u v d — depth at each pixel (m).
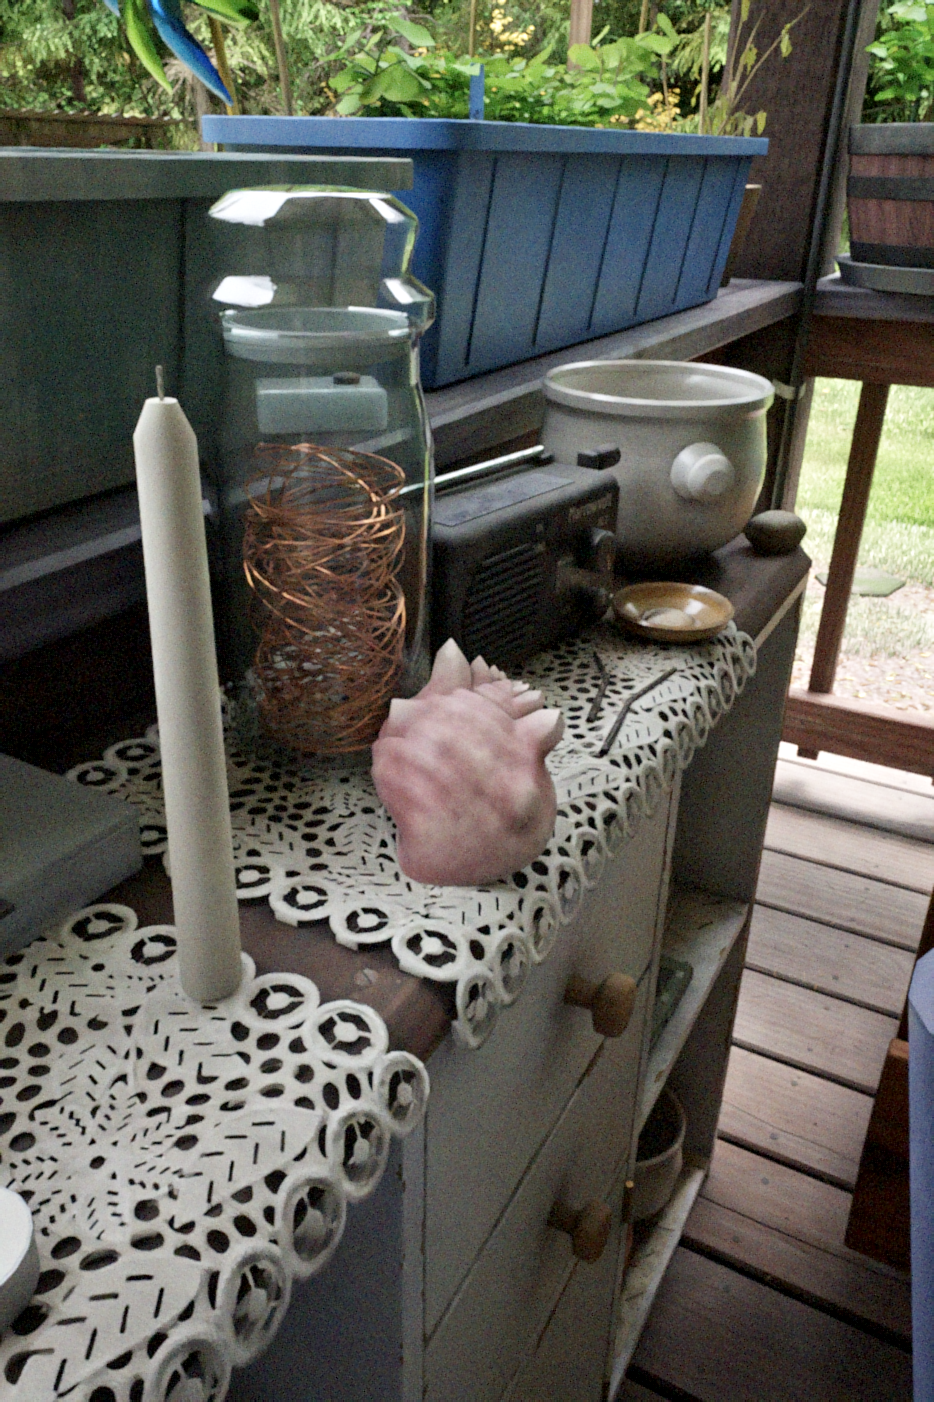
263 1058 0.358
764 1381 0.970
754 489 0.767
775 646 0.892
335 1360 0.469
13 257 0.445
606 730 0.566
